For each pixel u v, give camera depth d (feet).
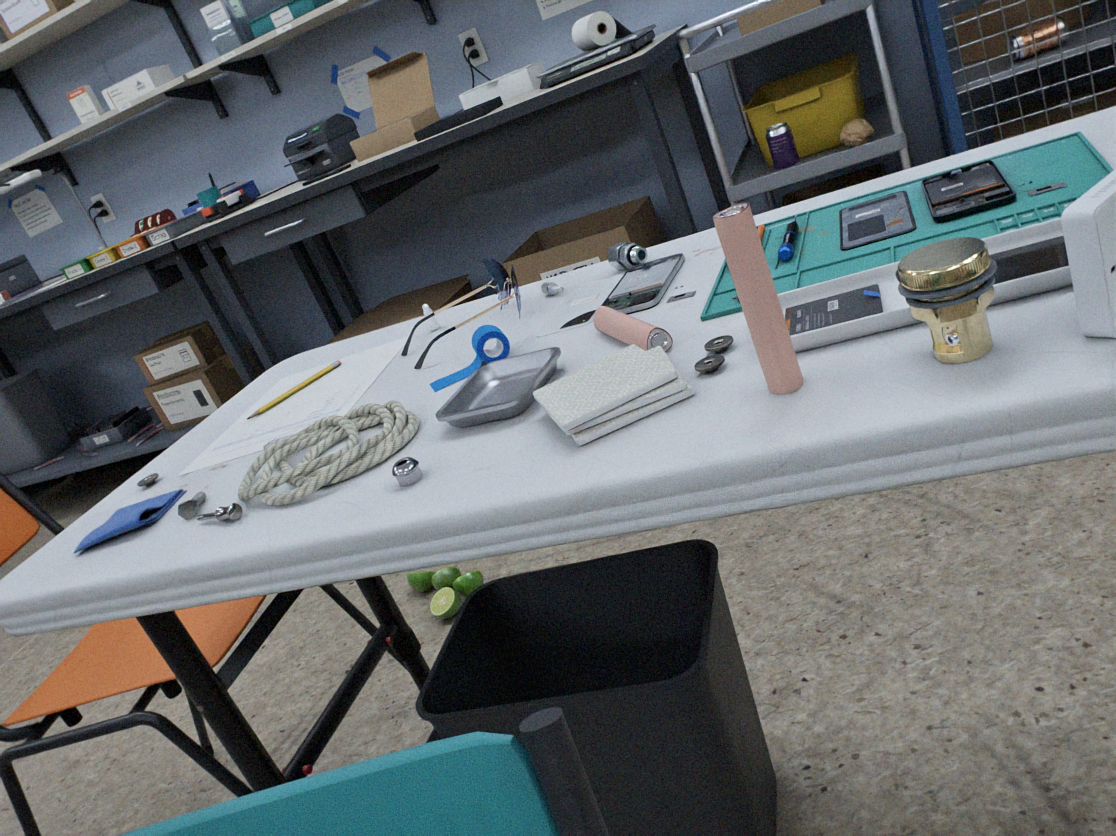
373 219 11.404
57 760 6.903
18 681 8.468
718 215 2.034
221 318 10.069
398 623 4.729
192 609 4.703
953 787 3.865
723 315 2.779
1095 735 3.832
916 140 9.298
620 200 10.431
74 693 4.302
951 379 1.915
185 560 2.655
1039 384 1.770
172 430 11.745
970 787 3.836
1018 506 5.330
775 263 3.017
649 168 10.170
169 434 11.610
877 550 5.457
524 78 8.793
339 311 12.188
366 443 2.779
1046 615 4.515
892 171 9.499
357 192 8.826
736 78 9.275
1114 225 1.755
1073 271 1.796
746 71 9.428
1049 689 4.122
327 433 3.139
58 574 2.973
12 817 6.430
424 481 2.505
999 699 4.176
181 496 3.219
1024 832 3.575
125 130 11.773
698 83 7.490
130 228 12.479
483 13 9.871
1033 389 1.762
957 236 2.613
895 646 4.711
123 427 12.325
